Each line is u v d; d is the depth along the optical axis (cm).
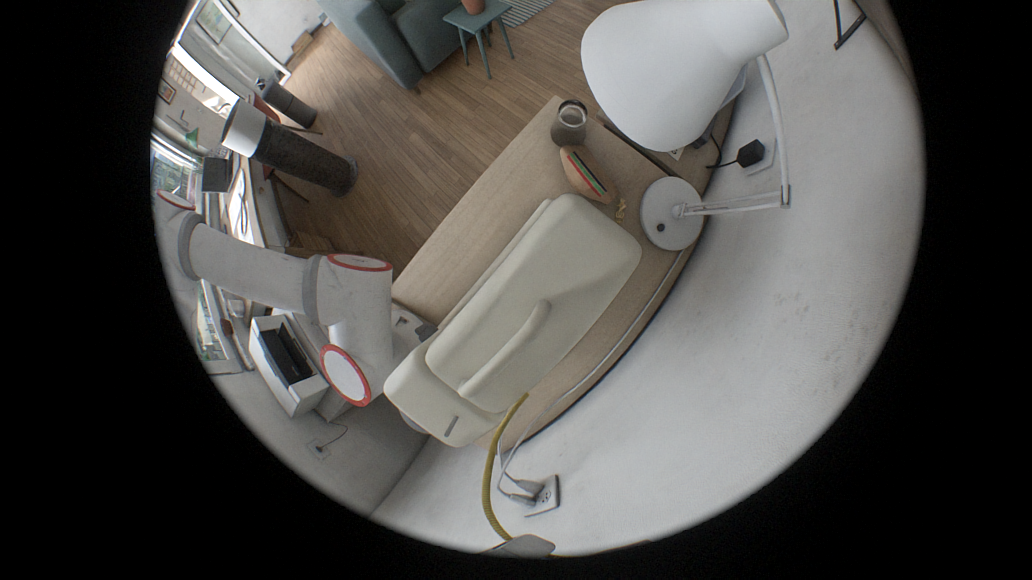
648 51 11.7
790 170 25.9
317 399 29.7
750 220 31.8
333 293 20.6
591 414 27.9
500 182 49.1
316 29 194.4
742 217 34.7
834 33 14.4
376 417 53.8
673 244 42.4
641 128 14.4
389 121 139.6
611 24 13.3
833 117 16.5
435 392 14.7
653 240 43.3
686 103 12.2
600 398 30.9
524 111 138.4
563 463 18.1
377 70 156.0
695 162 58.0
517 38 158.7
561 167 49.8
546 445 25.5
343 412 40.4
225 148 58.3
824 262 11.3
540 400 34.1
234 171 50.7
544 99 140.8
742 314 20.5
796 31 32.4
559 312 17.7
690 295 35.3
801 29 29.4
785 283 16.3
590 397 33.3
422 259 44.1
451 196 123.3
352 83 153.9
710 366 18.5
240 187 49.4
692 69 10.8
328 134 139.3
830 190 14.6
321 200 122.8
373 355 21.5
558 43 156.3
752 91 55.4
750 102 54.2
